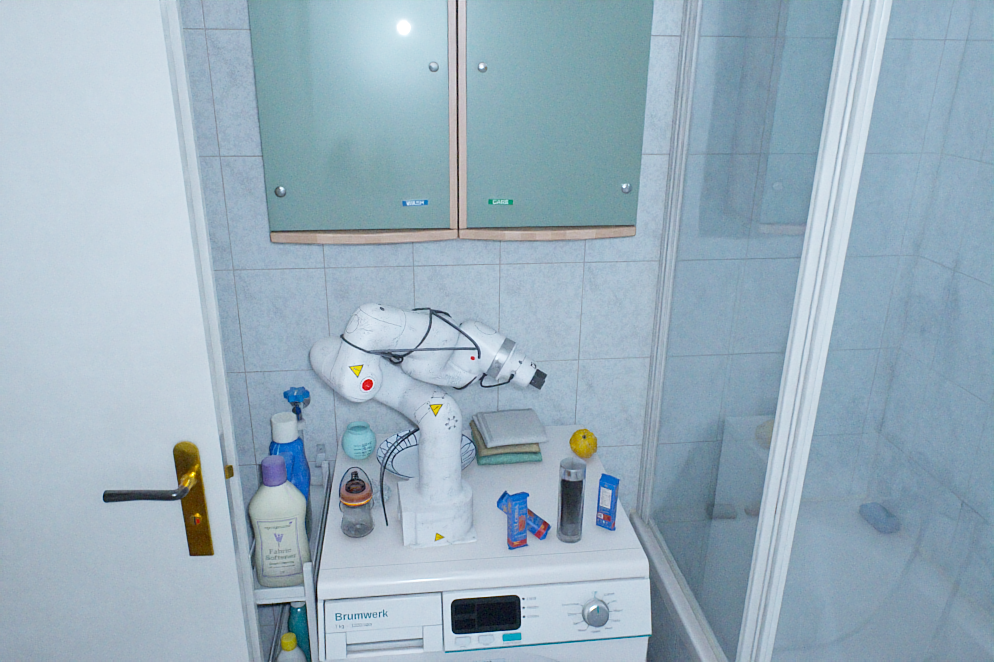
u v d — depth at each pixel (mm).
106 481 1257
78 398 1201
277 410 1824
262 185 1631
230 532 1305
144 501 1275
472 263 1751
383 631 1330
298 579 1496
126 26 1011
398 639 1333
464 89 1428
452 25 1385
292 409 1761
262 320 1739
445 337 1299
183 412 1219
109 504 1273
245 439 1842
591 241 1767
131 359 1182
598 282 1806
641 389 1925
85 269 1127
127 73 1032
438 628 1341
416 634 1337
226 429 1263
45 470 1244
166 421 1223
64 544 1297
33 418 1209
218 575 1336
